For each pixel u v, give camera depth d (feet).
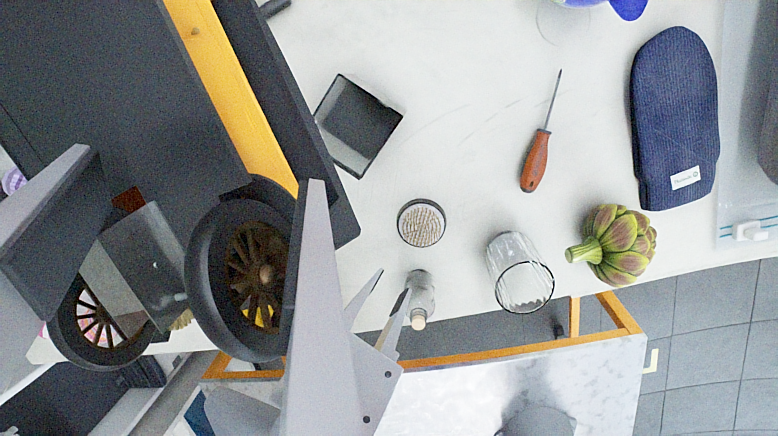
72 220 0.220
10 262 0.169
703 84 1.183
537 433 2.319
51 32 0.250
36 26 0.251
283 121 0.449
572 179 1.453
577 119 1.367
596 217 1.351
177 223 0.305
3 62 0.275
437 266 1.666
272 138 0.363
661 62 1.186
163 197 0.296
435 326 4.643
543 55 1.301
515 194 1.507
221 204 0.254
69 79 0.266
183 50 0.230
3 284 0.173
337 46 1.385
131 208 0.397
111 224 0.293
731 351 4.287
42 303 0.197
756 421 4.643
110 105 0.268
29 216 0.187
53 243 0.202
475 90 1.383
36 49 0.261
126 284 0.270
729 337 4.217
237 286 0.266
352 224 0.459
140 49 0.238
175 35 0.226
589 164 1.422
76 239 0.228
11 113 0.300
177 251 0.318
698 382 4.523
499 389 2.455
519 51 1.308
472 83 1.375
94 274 0.277
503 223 1.558
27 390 2.733
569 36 1.262
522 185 1.429
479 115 1.415
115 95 0.262
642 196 1.410
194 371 4.020
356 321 1.823
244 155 0.320
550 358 2.317
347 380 0.171
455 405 2.550
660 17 1.190
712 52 1.206
